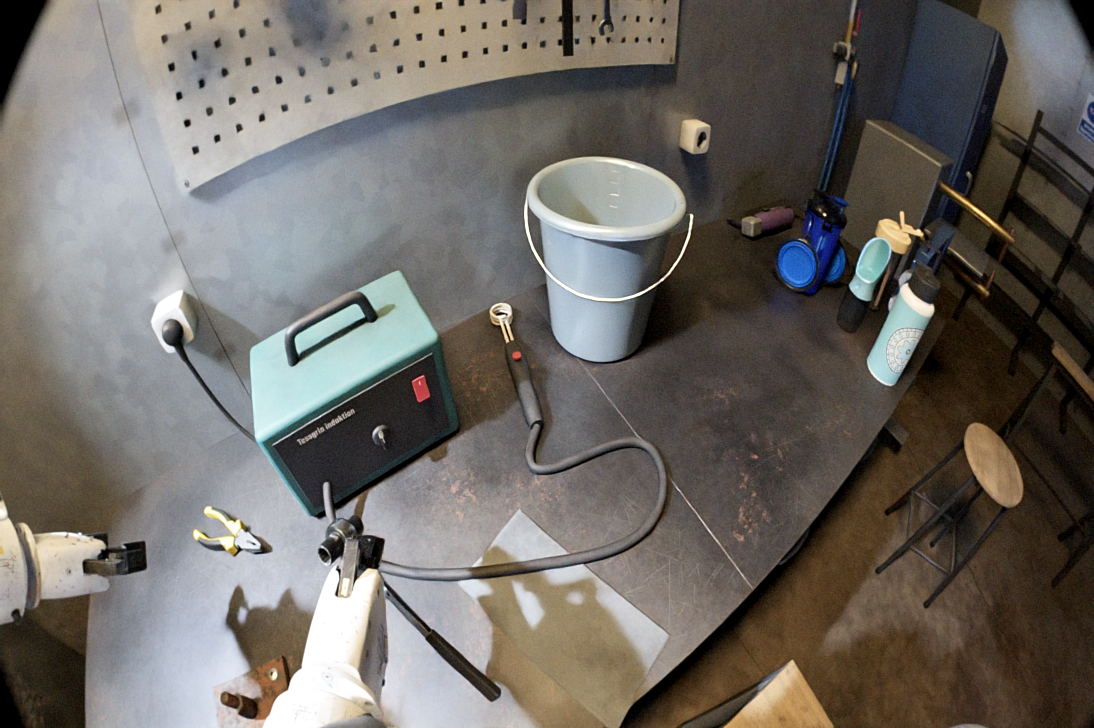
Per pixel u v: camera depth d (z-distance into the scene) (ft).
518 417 2.409
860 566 4.612
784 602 4.448
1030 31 4.179
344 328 1.930
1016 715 2.749
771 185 4.187
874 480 5.430
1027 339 7.048
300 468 1.724
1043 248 5.967
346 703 0.705
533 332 2.861
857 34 3.173
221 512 1.859
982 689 3.170
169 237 1.500
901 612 4.121
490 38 1.914
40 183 0.859
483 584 1.800
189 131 1.298
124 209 1.264
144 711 1.168
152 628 1.442
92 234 1.184
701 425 2.367
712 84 2.945
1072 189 4.675
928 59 4.037
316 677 0.758
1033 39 4.200
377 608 0.995
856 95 4.172
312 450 1.724
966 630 3.737
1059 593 3.543
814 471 2.145
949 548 4.550
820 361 2.711
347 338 1.882
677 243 3.637
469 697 1.498
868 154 4.143
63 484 1.510
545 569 1.831
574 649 1.626
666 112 2.888
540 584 1.807
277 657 1.474
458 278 2.760
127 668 1.267
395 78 1.781
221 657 1.448
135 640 1.373
